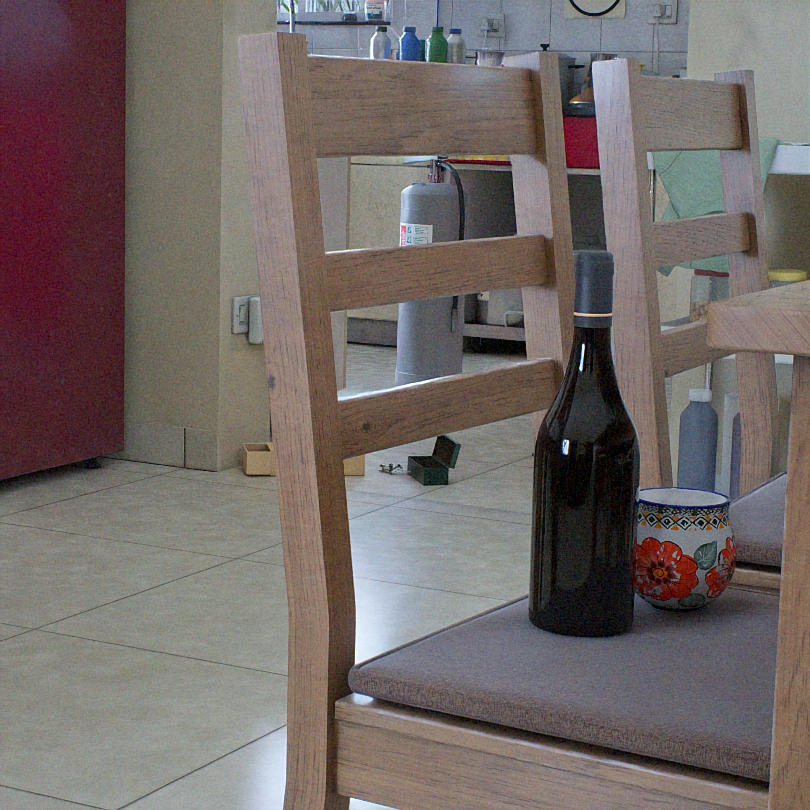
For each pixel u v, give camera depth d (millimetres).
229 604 3362
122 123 4471
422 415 1566
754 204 2237
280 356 1429
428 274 1579
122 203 4500
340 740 1451
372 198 6862
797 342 1054
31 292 4240
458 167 6713
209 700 2822
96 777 2490
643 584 1588
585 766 1334
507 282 1688
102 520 4003
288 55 1409
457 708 1389
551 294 1749
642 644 1505
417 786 1419
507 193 7153
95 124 4383
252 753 2597
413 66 1569
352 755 1446
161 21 4478
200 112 4458
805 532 1106
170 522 4001
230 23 4427
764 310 1061
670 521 1573
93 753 2581
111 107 4429
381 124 1527
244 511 4126
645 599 1603
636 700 1368
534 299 1759
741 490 2286
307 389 1419
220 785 2473
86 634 3151
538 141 1738
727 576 1589
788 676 1121
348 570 1455
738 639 1533
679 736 1302
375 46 6815
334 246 5114
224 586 3485
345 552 1453
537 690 1387
